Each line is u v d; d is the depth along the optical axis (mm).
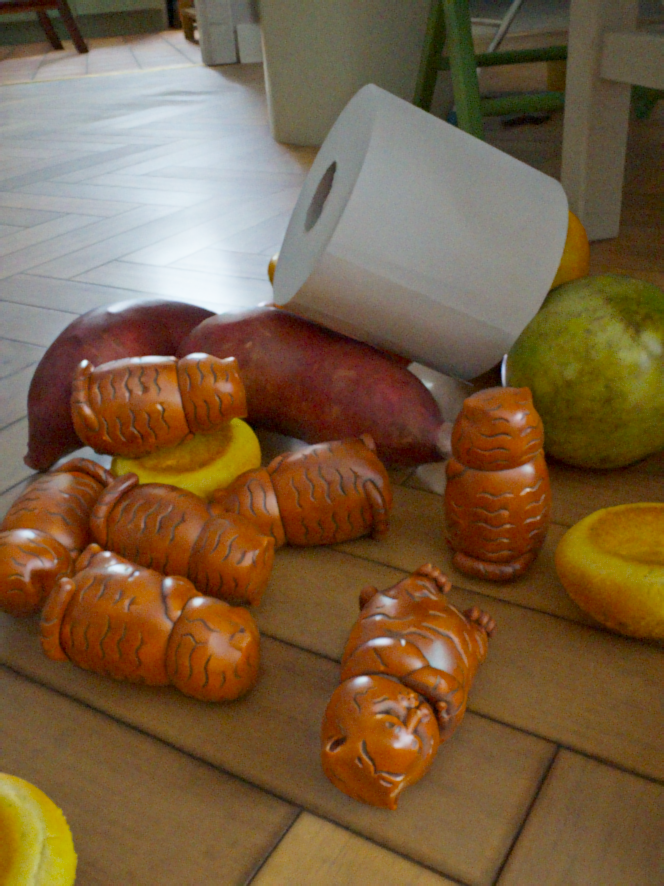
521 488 365
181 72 2449
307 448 406
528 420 356
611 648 343
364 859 270
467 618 318
